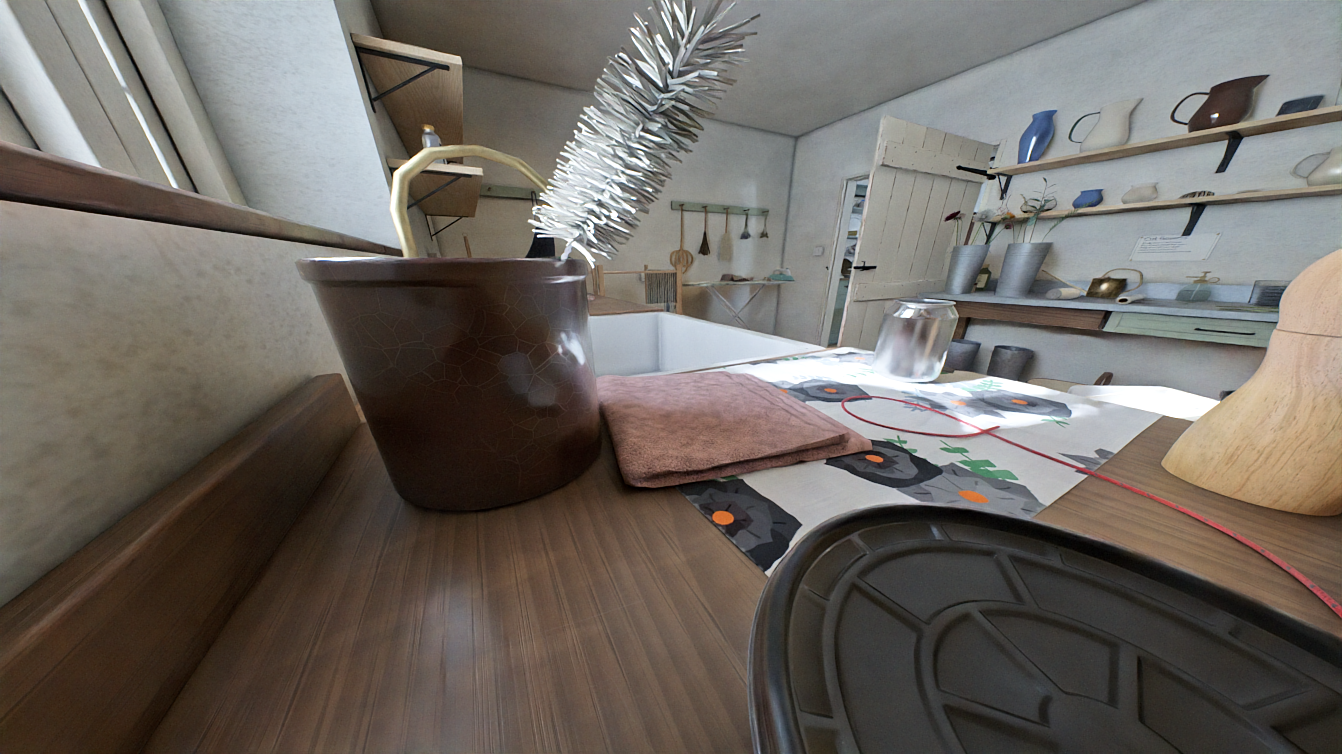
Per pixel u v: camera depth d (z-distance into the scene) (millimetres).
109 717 92
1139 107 1649
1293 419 183
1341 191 1262
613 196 168
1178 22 1523
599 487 213
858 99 2505
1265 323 1212
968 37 1825
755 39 1831
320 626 132
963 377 410
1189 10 1497
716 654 121
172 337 161
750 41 1847
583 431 218
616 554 164
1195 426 217
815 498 200
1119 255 1786
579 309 198
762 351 699
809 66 2084
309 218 810
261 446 172
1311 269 177
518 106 2241
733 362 513
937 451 250
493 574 153
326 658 121
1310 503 184
